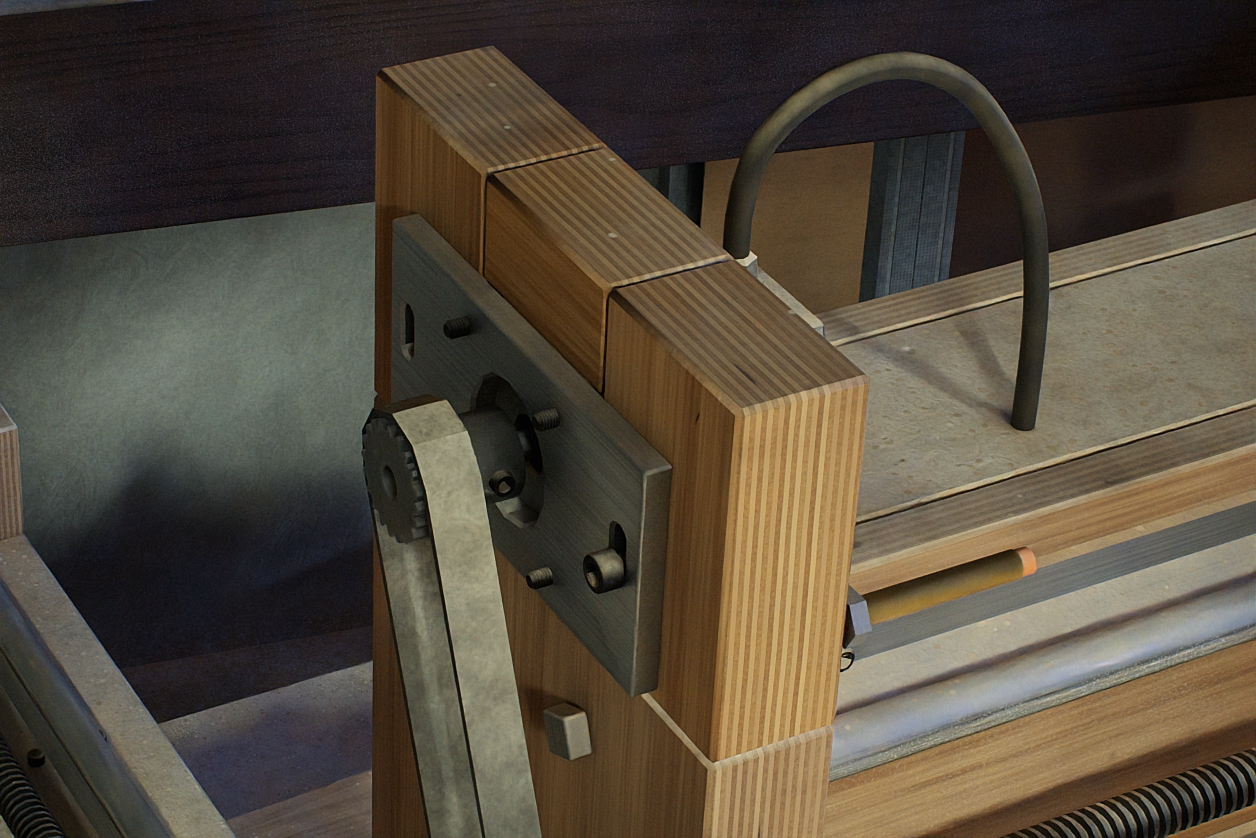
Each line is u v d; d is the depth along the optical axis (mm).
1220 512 910
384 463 805
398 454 795
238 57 1995
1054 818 920
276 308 2803
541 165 816
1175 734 959
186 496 2875
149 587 2914
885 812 909
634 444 764
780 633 767
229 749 2073
